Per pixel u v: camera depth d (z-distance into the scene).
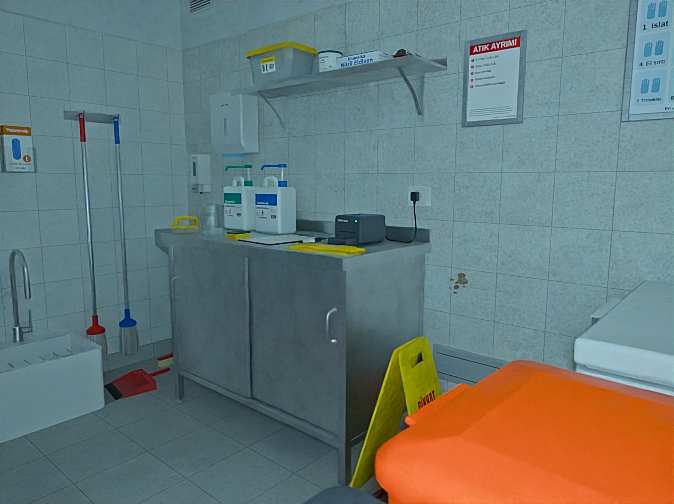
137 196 3.043
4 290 2.541
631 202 1.619
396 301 1.976
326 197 2.494
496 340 1.976
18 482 1.883
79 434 2.241
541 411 0.701
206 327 2.315
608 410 0.705
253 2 2.697
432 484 0.564
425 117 2.081
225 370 2.250
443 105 2.022
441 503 0.548
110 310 2.977
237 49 2.824
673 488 0.525
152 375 2.817
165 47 3.091
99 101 2.818
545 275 1.824
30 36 2.527
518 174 1.851
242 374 2.168
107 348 2.894
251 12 2.716
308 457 2.063
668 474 0.551
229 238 2.204
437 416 0.701
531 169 1.818
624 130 1.611
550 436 0.632
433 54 2.028
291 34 2.536
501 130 1.876
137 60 2.965
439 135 2.048
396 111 2.172
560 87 1.724
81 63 2.726
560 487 0.530
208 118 3.070
